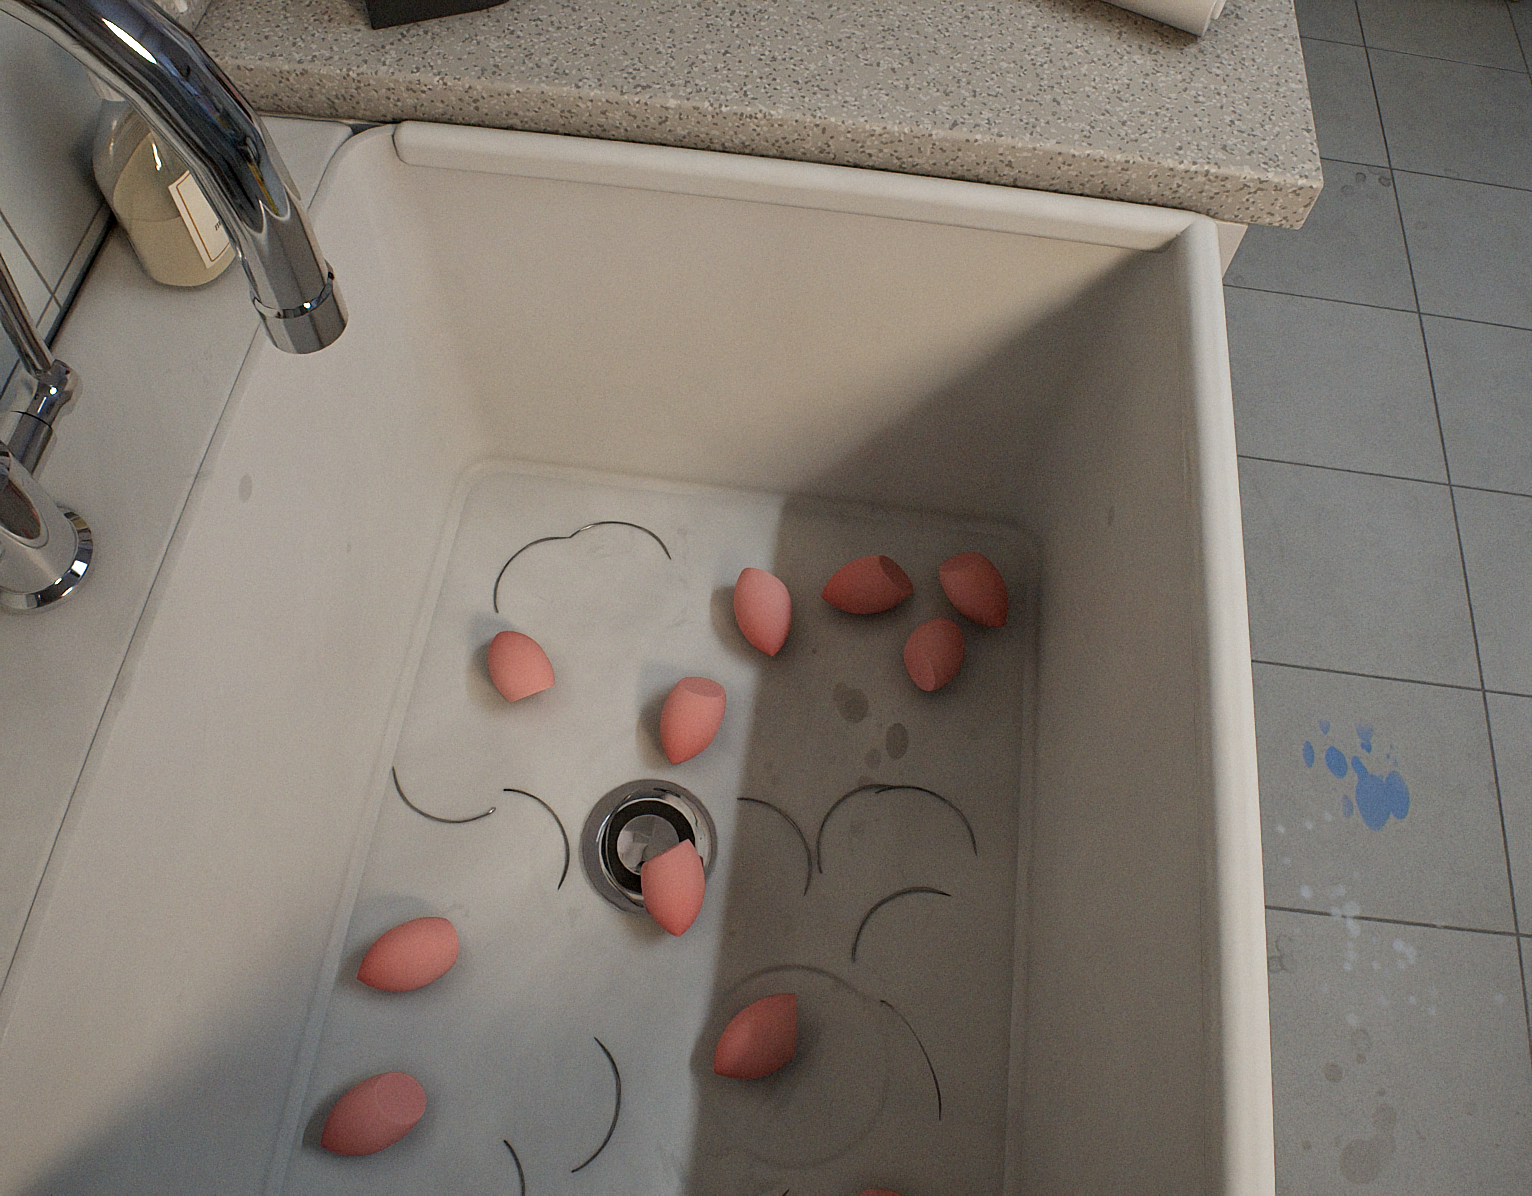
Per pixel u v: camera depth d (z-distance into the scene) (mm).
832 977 786
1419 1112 1275
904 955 794
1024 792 848
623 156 697
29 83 577
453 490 943
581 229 754
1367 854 1414
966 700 881
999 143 677
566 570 922
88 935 518
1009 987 785
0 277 498
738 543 937
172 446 599
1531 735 1491
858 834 832
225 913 641
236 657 632
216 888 630
